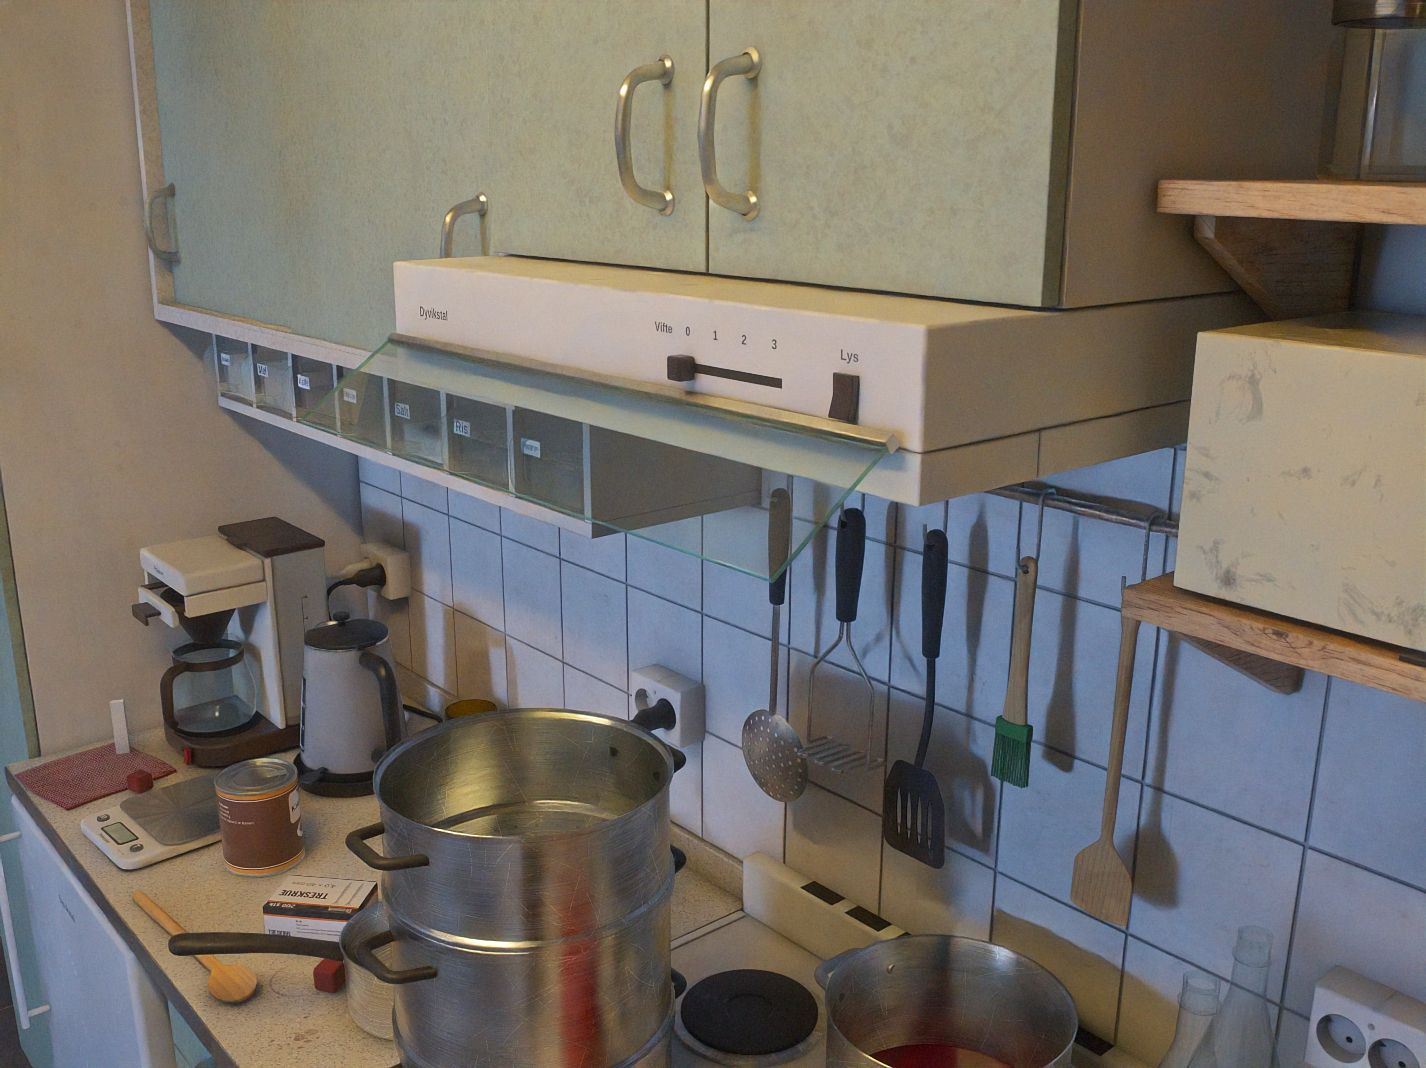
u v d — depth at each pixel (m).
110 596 2.047
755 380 0.825
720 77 0.902
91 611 2.033
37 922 2.006
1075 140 0.763
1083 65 0.754
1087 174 0.777
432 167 1.321
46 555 1.973
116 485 2.019
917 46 0.812
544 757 1.313
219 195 1.797
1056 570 1.209
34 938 2.050
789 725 1.433
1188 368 0.896
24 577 1.959
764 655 1.541
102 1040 1.798
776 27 0.898
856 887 1.489
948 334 0.729
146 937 1.553
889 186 0.848
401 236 1.392
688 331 0.866
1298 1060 1.103
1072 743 1.228
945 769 1.355
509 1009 1.101
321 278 1.554
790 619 1.501
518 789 1.319
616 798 1.300
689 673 1.656
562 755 1.311
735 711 1.600
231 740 1.991
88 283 1.932
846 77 0.859
